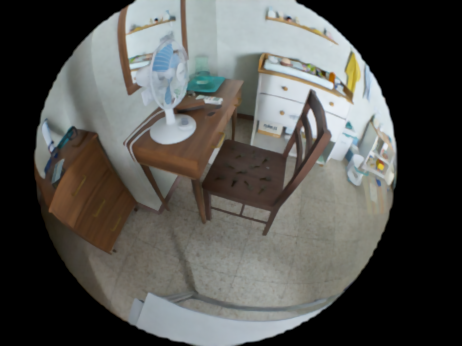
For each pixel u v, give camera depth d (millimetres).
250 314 702
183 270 971
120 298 703
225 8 1049
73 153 591
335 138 1216
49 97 390
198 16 898
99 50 361
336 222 1113
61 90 534
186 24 793
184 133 707
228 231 1175
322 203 1265
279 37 1169
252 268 969
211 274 954
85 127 717
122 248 1041
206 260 1027
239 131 1936
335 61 1047
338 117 1063
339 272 762
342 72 1094
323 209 1223
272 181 911
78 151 597
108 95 541
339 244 961
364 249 790
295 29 1001
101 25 227
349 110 953
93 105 549
